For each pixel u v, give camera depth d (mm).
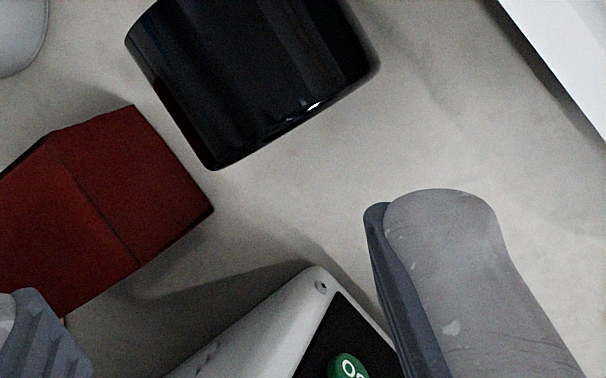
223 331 243
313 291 189
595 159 176
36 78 227
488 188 189
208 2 134
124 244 177
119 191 186
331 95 141
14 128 239
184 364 230
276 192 213
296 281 196
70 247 183
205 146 152
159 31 140
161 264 240
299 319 174
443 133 187
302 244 217
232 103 141
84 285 188
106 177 185
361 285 216
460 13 173
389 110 190
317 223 212
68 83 223
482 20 172
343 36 145
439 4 174
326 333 177
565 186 181
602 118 131
